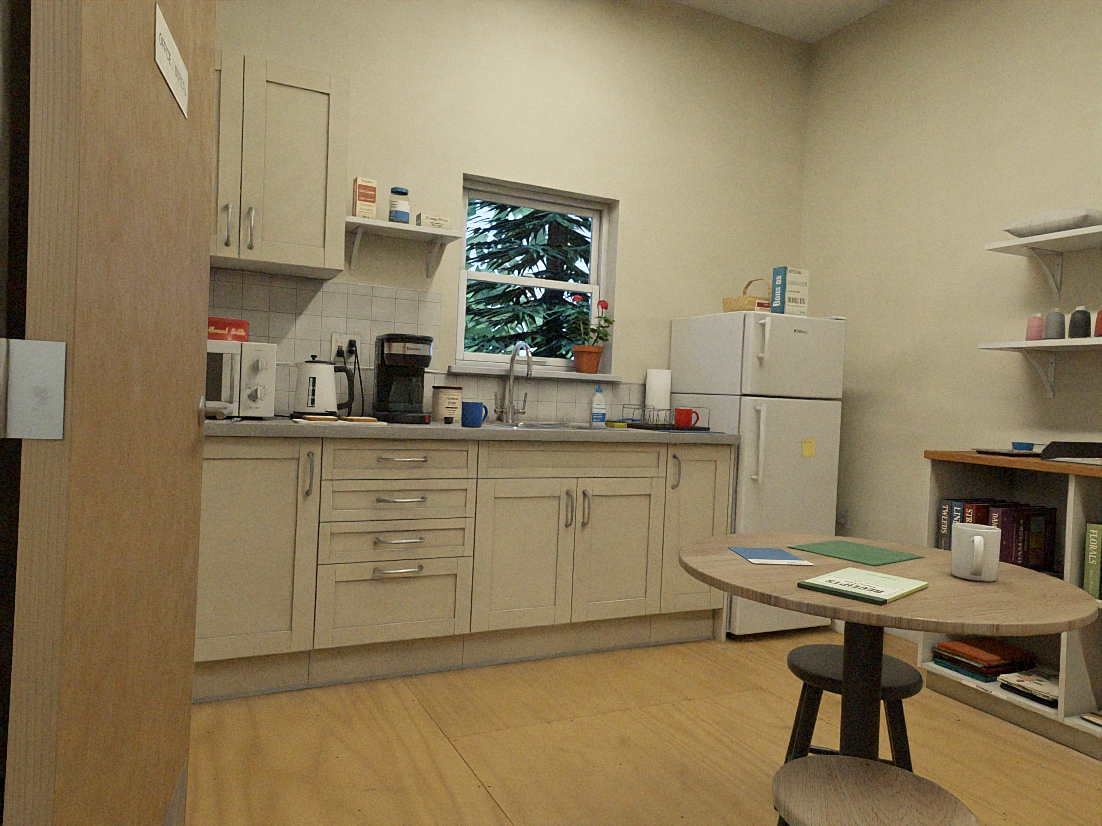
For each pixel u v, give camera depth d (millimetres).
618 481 3158
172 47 1247
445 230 3203
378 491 2737
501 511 2945
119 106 961
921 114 3641
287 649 2616
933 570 1536
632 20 3785
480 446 2890
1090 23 3006
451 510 2849
